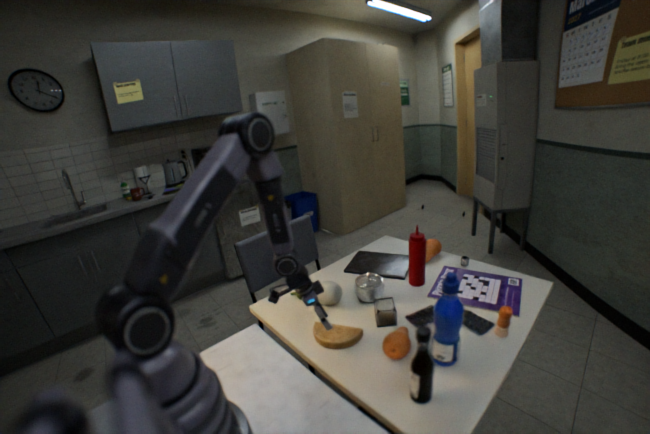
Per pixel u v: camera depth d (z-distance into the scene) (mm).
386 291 938
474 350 644
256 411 578
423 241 886
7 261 1482
